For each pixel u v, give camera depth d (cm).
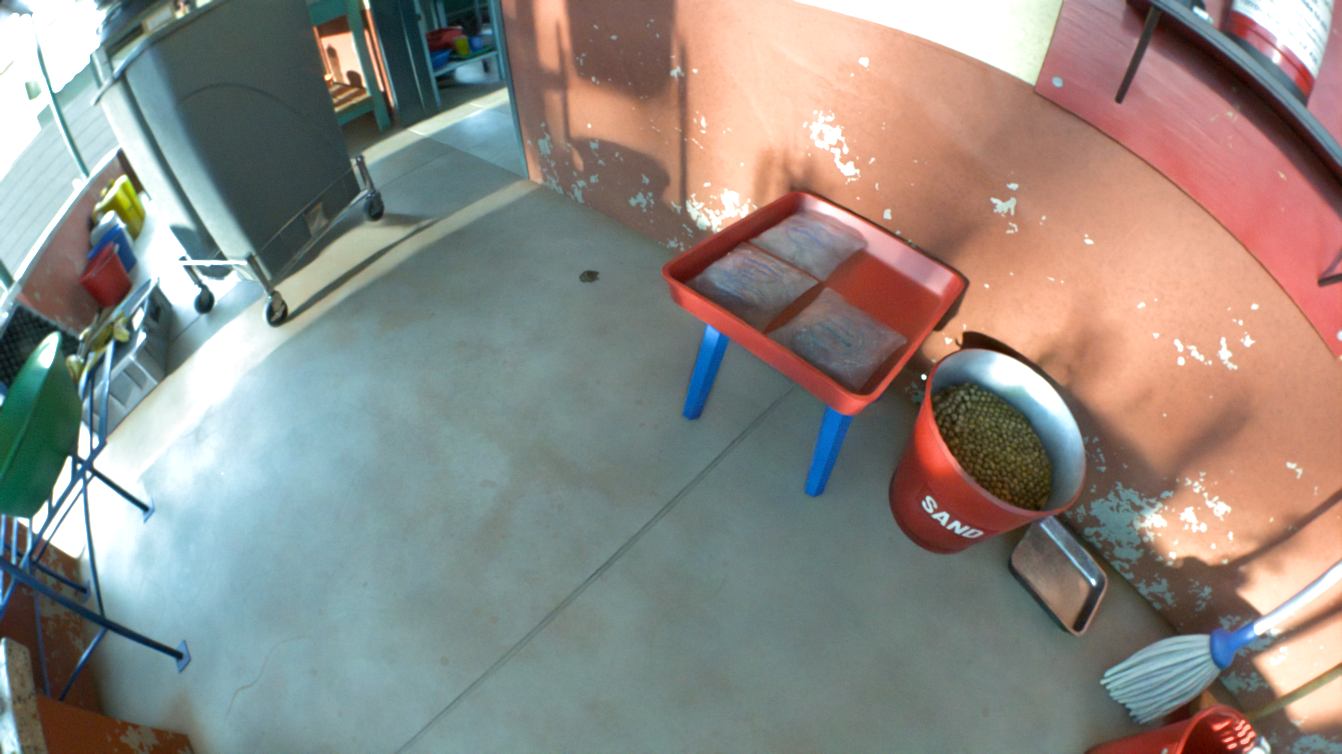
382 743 57.0
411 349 96.2
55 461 31.8
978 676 63.4
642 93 83.2
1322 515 27.8
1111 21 23.8
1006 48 37.3
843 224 72.9
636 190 106.0
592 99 92.9
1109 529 68.7
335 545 73.0
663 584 72.0
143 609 61.1
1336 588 25.5
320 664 62.2
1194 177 28.2
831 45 53.3
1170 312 41.8
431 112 173.1
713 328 68.4
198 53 43.4
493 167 139.3
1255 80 10.7
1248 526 42.3
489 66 217.4
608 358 94.4
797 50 57.3
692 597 71.1
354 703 59.7
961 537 65.2
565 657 66.0
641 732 60.8
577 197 123.6
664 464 82.6
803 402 89.7
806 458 83.5
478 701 61.9
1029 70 37.3
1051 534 74.9
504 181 133.4
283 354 96.9
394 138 163.8
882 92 54.1
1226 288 32.8
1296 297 22.8
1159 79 24.2
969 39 39.8
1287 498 34.0
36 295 66.5
